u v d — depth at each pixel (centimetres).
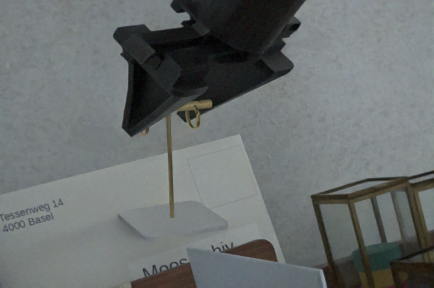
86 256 63.6
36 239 61.9
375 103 89.2
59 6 78.5
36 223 62.2
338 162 87.6
